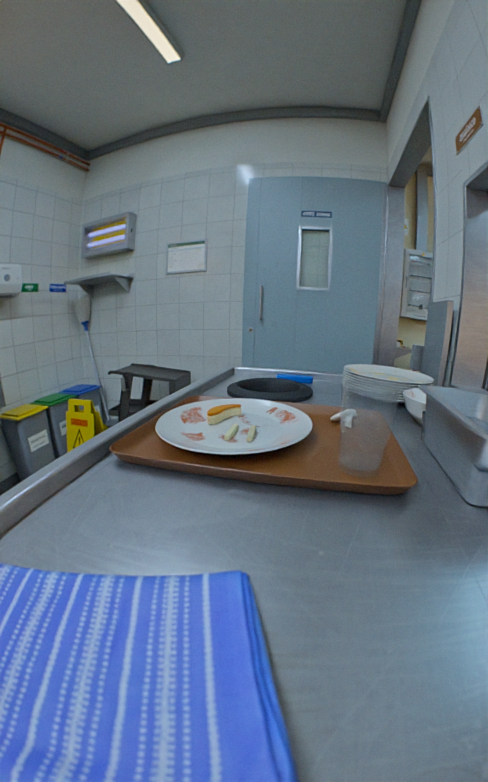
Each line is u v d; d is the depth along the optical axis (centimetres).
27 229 132.1
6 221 112.7
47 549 20.6
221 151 150.8
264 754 7.9
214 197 165.1
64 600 15.3
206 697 11.1
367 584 20.8
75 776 5.1
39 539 21.5
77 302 198.7
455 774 6.5
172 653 13.5
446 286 76.7
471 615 16.7
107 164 158.6
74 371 217.1
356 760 8.5
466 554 23.1
